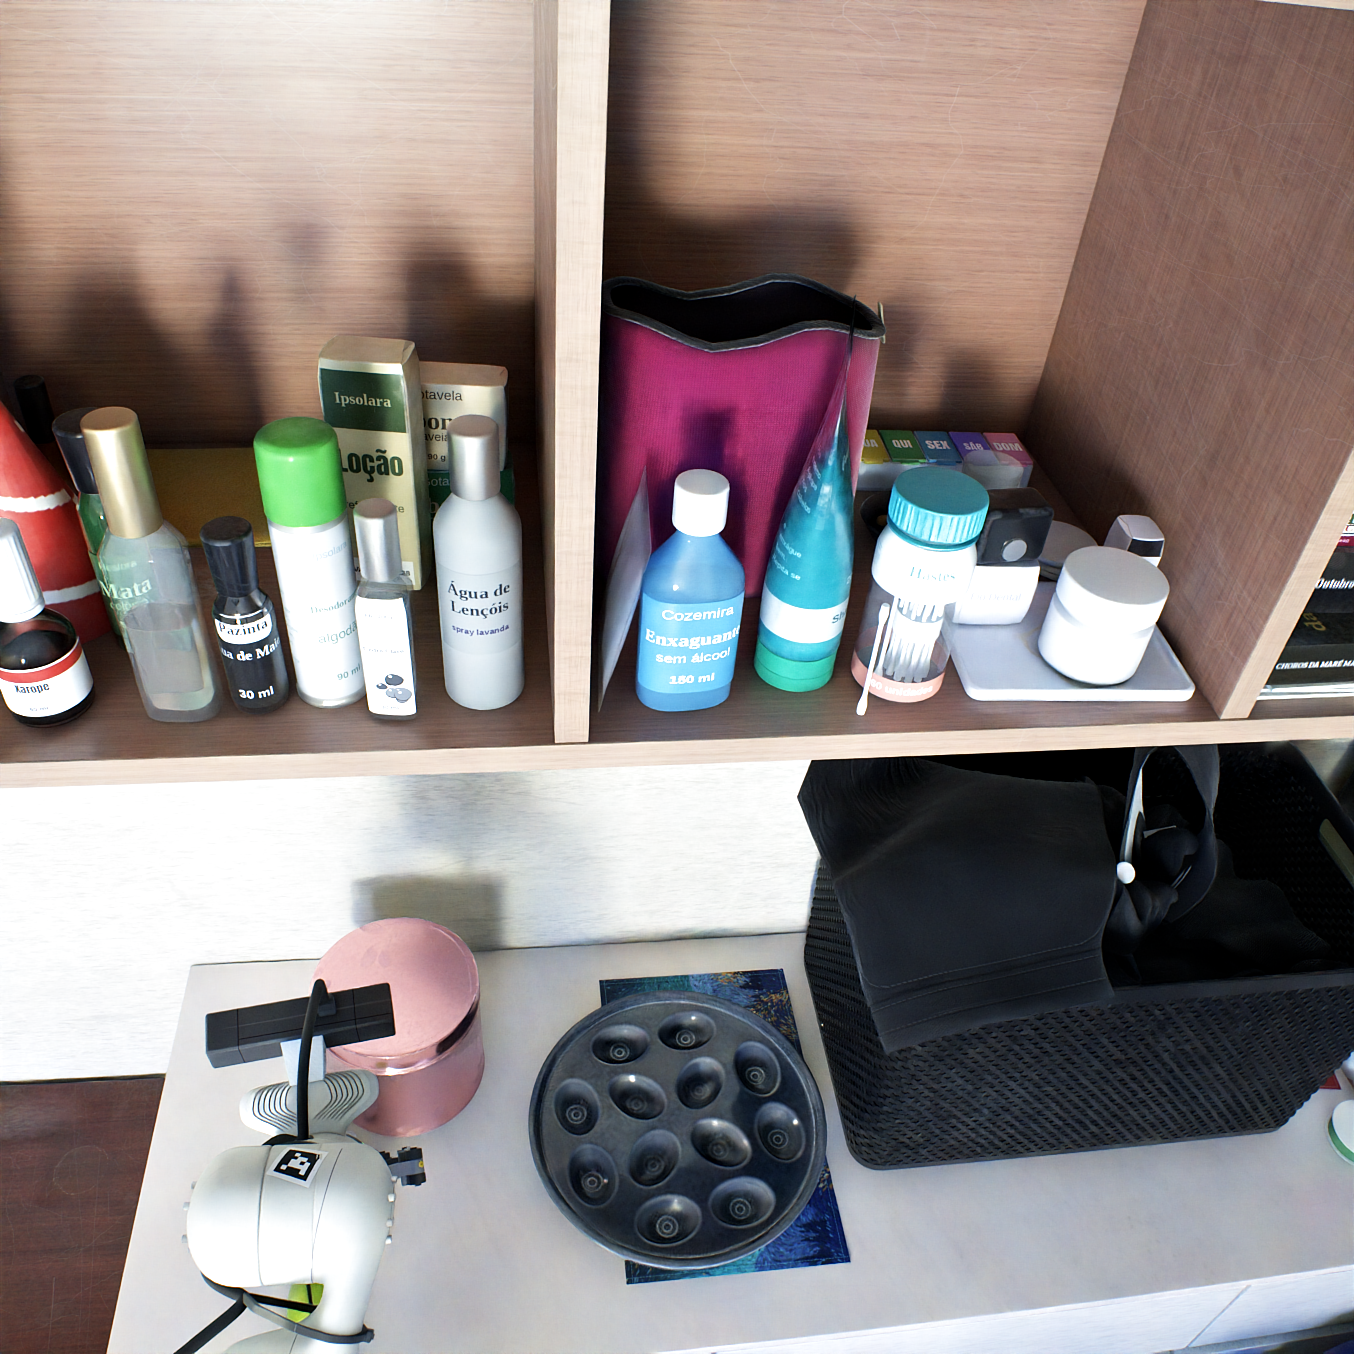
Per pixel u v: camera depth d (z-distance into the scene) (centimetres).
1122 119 73.3
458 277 76.3
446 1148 107.1
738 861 120.3
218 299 75.3
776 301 65.8
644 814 113.8
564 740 60.2
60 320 74.8
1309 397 56.9
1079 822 96.1
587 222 42.9
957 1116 101.9
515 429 84.2
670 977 123.5
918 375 85.3
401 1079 101.1
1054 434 84.7
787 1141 108.8
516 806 110.9
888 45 69.9
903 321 82.3
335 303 76.5
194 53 65.6
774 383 61.2
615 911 123.3
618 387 61.4
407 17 65.8
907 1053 94.0
